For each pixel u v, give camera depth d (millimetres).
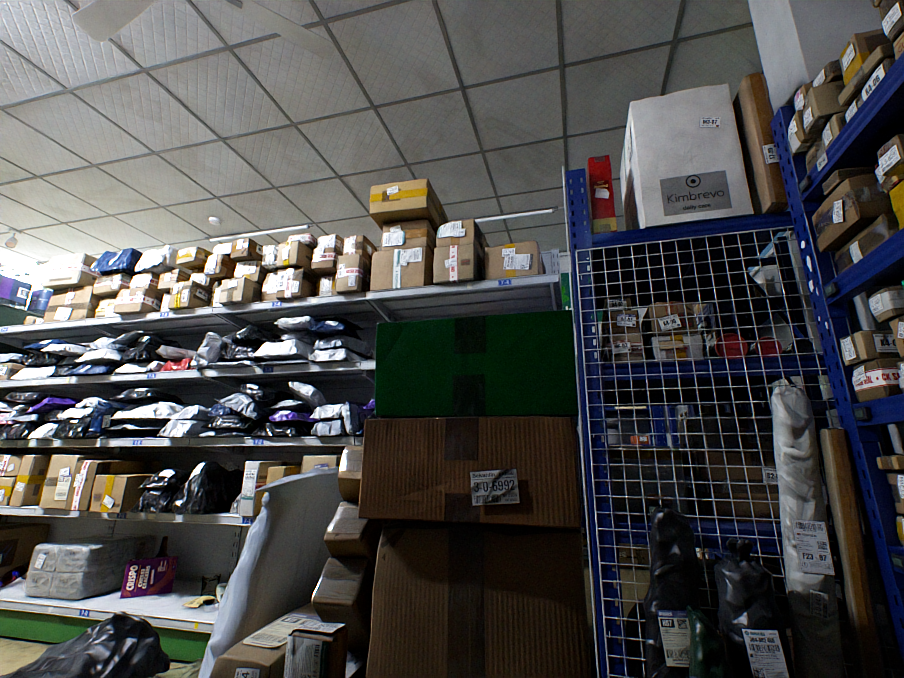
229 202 4059
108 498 2141
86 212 4259
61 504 2297
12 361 2808
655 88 2786
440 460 585
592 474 1515
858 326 1452
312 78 2738
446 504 567
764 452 1581
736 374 1493
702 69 2654
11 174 3713
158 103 2950
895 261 1046
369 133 3186
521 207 4082
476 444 577
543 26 2400
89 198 4031
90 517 2255
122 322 2597
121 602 2104
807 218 1413
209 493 2096
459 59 2597
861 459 1220
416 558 569
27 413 2500
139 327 2824
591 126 3098
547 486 539
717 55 2565
